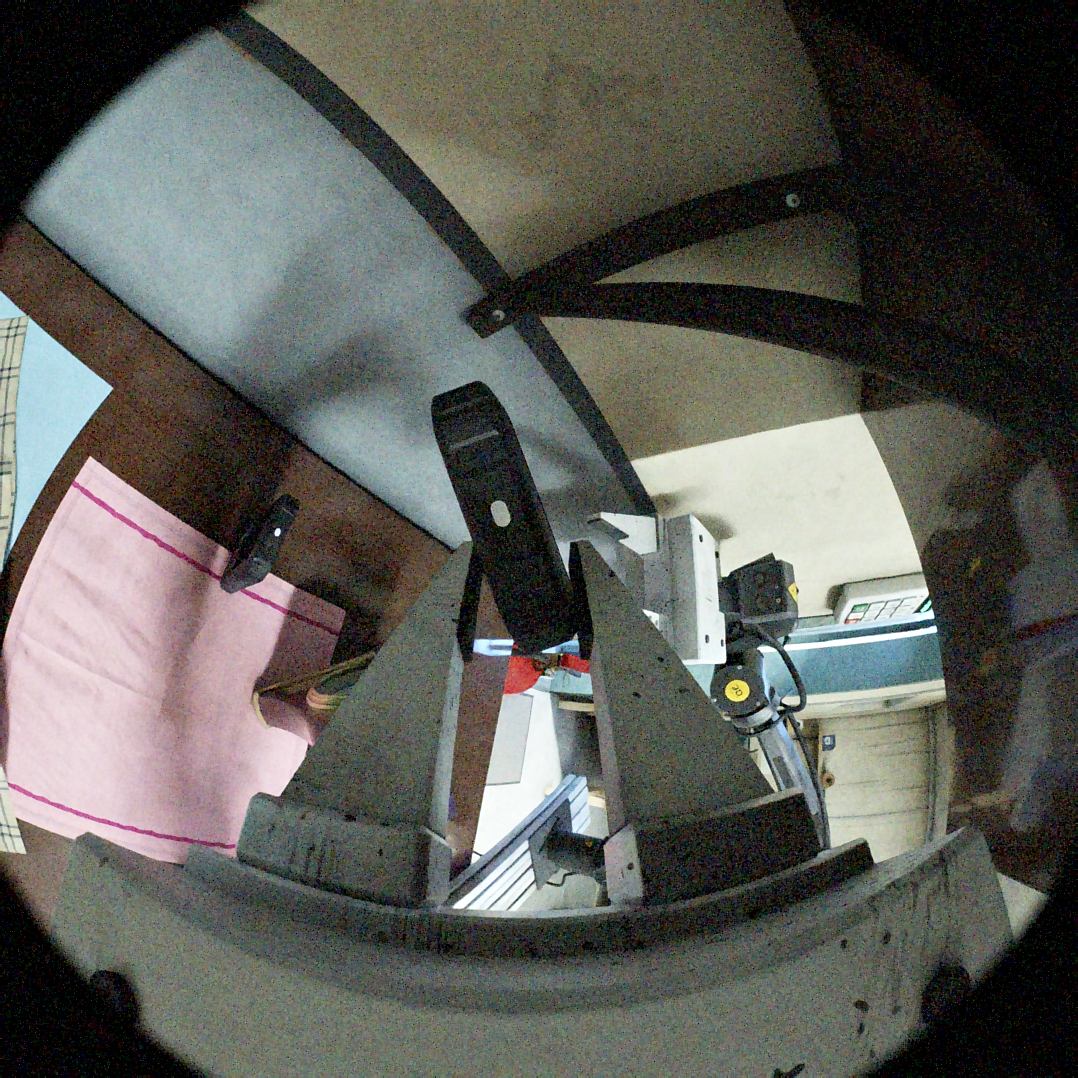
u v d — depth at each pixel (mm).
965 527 87
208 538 240
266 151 92
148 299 163
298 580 311
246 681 251
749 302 65
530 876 456
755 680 290
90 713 130
